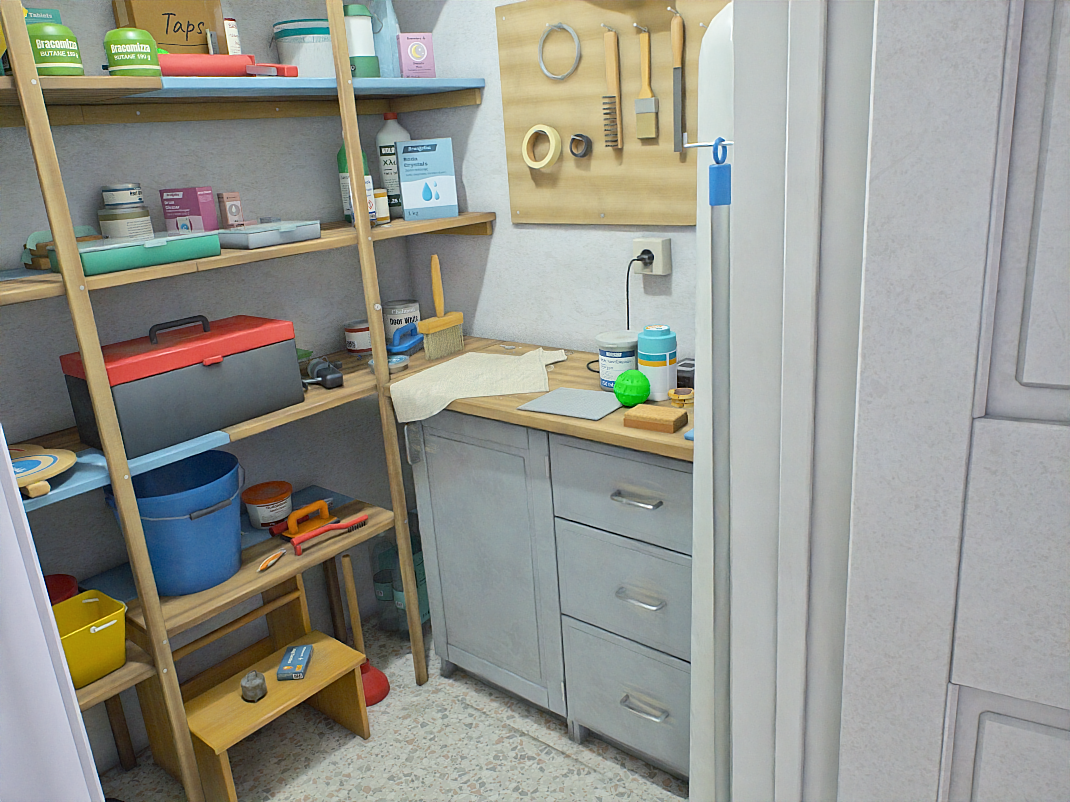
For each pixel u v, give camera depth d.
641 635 1.761
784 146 0.819
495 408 1.798
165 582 1.822
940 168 0.705
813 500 0.904
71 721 0.280
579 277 2.155
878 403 0.788
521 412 1.753
